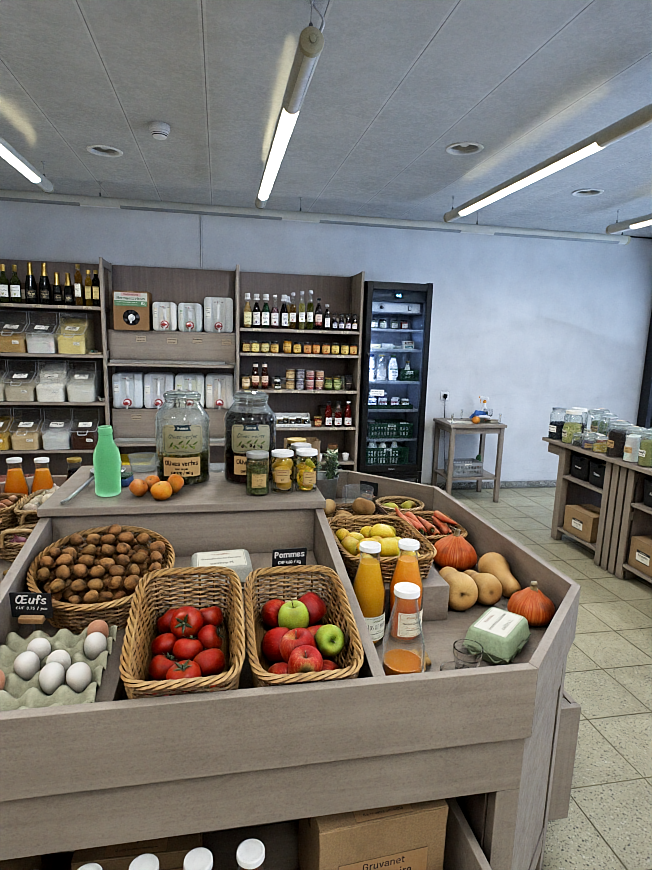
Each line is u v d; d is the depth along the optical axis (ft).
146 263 15.248
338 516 5.798
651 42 6.464
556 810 5.348
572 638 4.631
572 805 5.854
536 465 18.713
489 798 3.713
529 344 17.861
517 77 7.410
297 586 4.238
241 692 3.136
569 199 13.525
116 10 6.141
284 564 4.459
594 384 18.574
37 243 14.652
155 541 4.798
